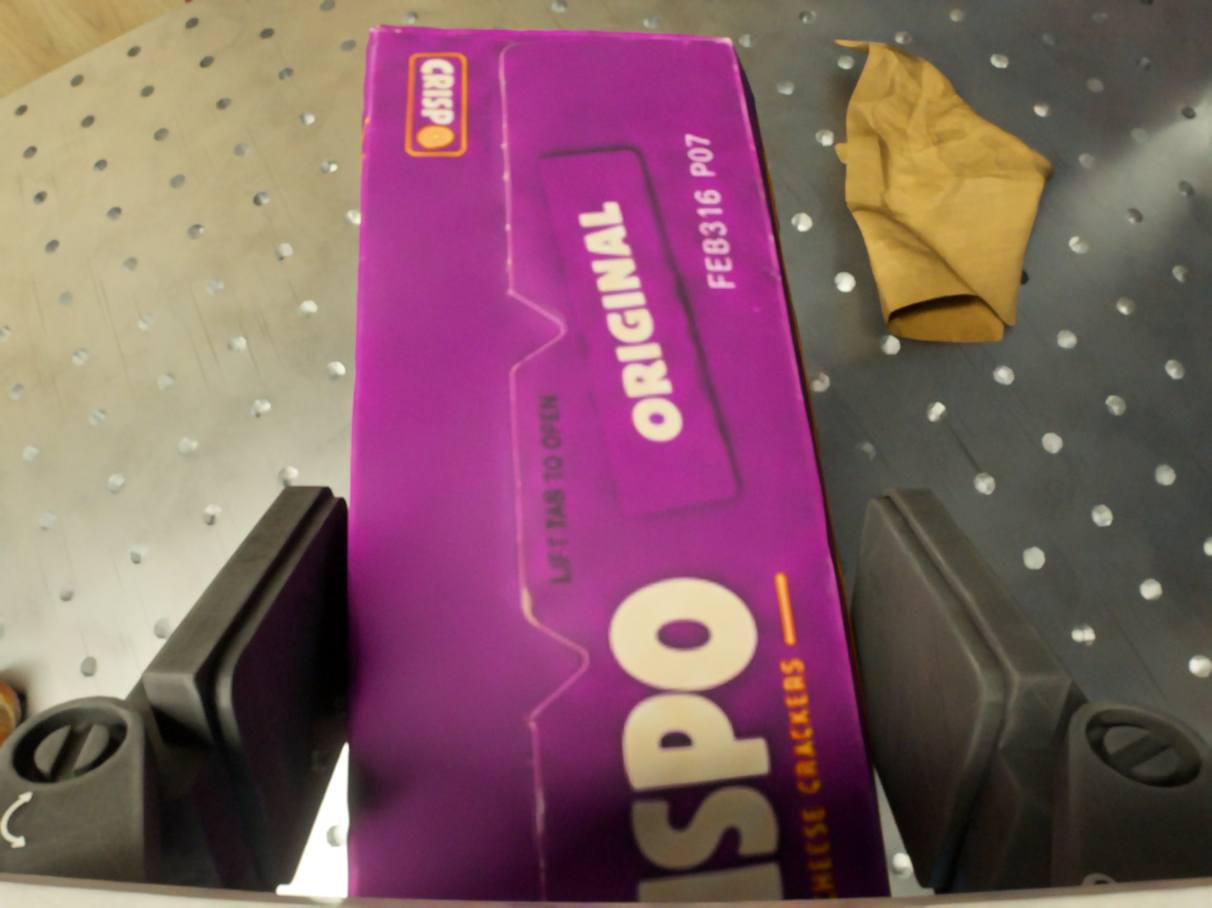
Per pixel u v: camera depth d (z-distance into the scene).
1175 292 0.496
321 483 0.480
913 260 0.467
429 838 0.085
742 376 0.110
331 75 0.579
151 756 0.065
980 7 0.575
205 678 0.069
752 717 0.093
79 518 0.480
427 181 0.116
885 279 0.468
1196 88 0.547
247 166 0.556
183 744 0.070
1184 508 0.452
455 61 0.126
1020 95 0.548
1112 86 0.549
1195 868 0.051
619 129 0.123
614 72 0.128
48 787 0.058
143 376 0.508
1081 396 0.477
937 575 0.085
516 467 0.101
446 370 0.105
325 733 0.094
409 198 0.115
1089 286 0.499
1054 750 0.070
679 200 0.119
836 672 0.096
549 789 0.088
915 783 0.085
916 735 0.085
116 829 0.055
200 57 0.593
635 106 0.126
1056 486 0.460
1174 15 0.570
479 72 0.125
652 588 0.097
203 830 0.067
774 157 0.538
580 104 0.124
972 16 0.573
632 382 0.107
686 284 0.114
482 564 0.097
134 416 0.500
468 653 0.093
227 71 0.586
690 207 0.119
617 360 0.108
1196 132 0.535
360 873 0.083
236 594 0.078
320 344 0.509
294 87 0.577
